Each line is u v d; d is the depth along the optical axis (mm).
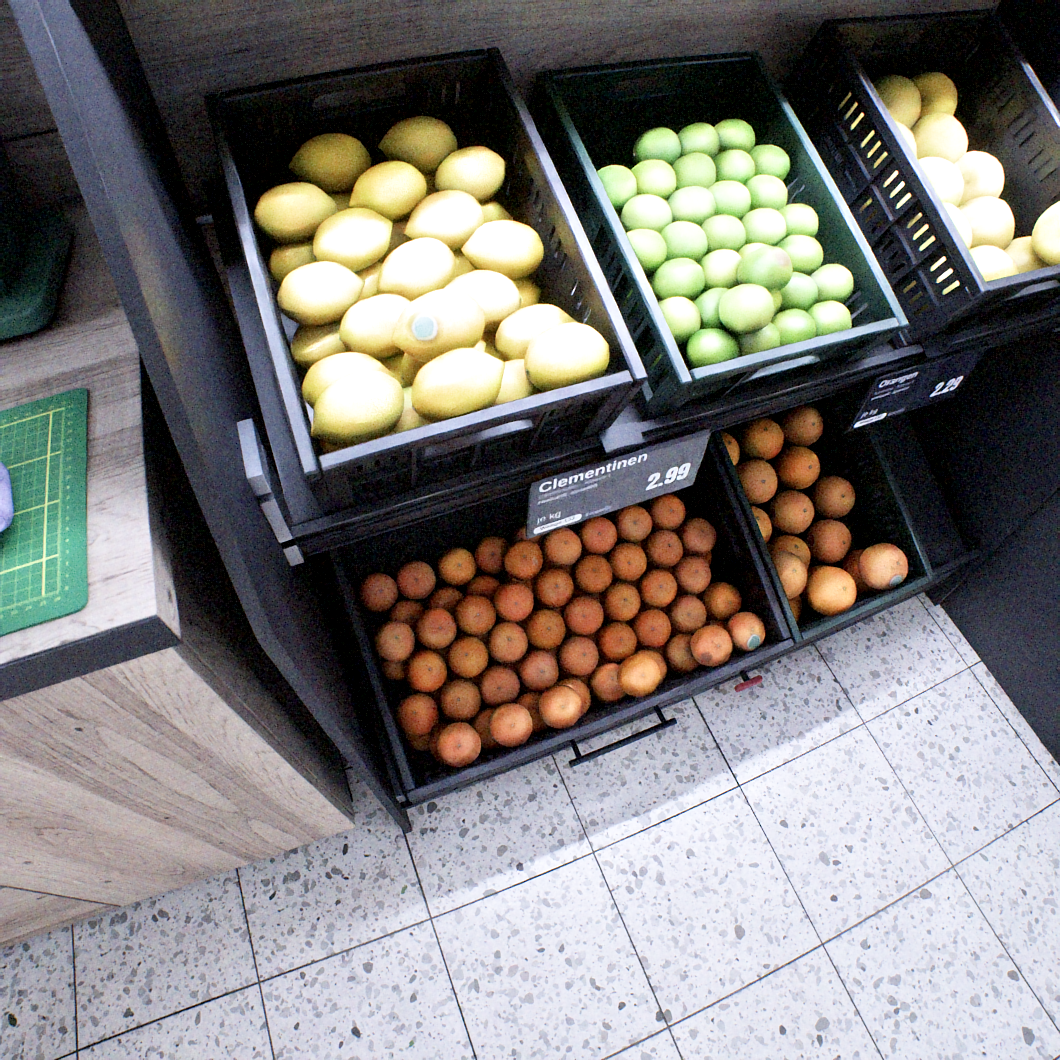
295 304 601
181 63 620
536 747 900
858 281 733
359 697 1031
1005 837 1142
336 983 1019
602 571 1037
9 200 570
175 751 619
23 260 590
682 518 1089
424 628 979
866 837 1150
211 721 598
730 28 797
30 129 634
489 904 1095
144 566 432
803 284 703
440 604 1027
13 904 801
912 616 1411
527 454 695
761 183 730
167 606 438
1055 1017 980
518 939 1064
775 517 1153
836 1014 990
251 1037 970
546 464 699
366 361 593
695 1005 1004
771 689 1319
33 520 449
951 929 1057
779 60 857
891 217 766
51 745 527
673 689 947
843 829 1160
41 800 599
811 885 1106
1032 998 995
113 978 1009
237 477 541
